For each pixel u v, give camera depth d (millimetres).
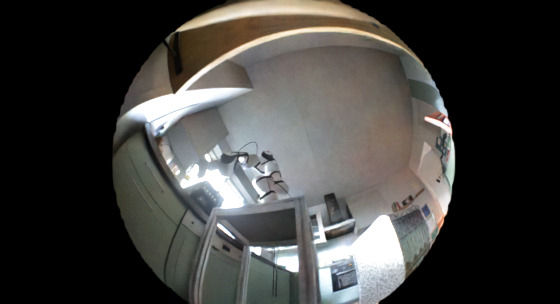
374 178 2599
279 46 1069
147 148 319
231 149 2246
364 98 1707
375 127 1964
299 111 1911
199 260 283
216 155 1937
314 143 2183
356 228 1804
